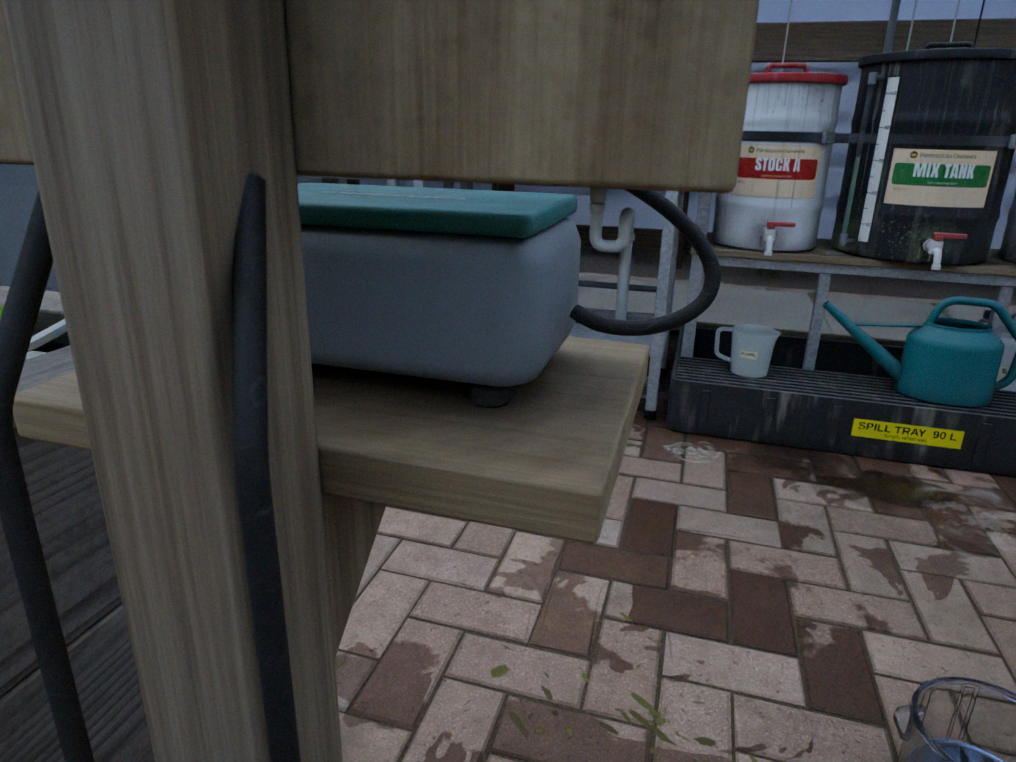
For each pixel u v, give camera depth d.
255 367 0.156
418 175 0.175
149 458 0.174
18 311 0.176
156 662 0.199
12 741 0.432
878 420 1.781
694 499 1.598
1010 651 1.137
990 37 1.979
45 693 0.452
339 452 0.211
